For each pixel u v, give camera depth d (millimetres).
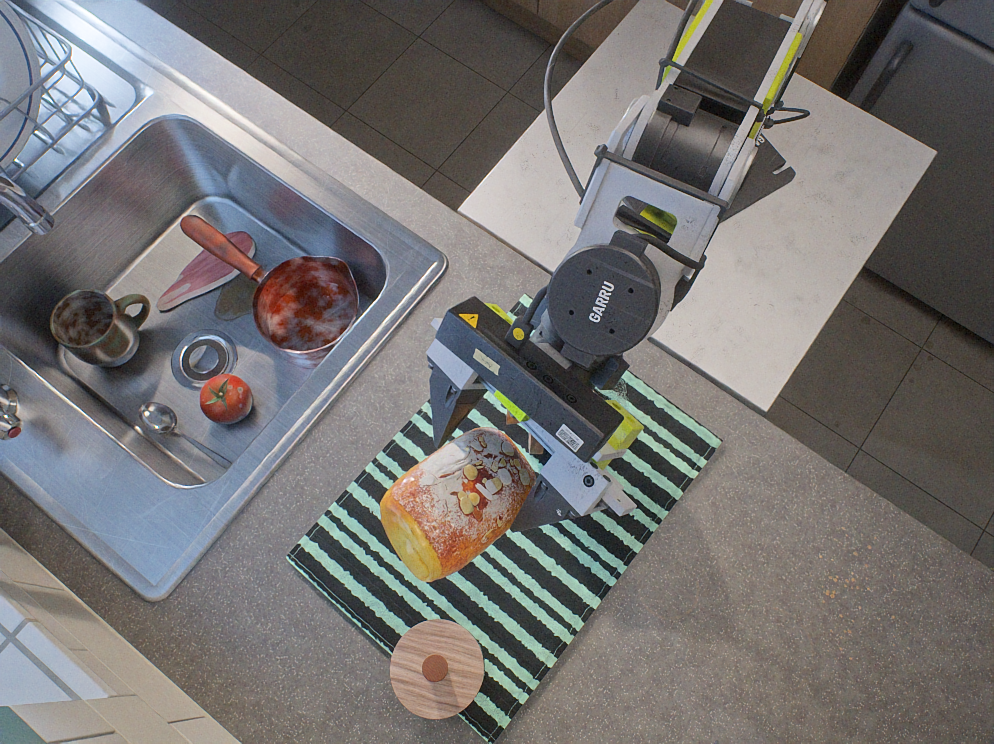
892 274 1897
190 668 833
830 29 1568
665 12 1159
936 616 851
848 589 860
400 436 912
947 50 1375
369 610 849
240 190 1153
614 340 452
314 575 861
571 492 544
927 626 848
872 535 879
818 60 1642
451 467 593
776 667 834
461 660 737
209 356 1122
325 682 829
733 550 874
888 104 1535
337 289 1155
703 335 990
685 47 550
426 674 709
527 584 858
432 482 582
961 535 1782
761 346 985
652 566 868
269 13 2269
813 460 908
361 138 2129
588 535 875
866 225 1042
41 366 1019
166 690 796
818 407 1881
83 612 829
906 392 1893
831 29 1567
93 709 630
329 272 1123
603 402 496
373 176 1032
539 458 904
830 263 1024
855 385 1899
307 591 859
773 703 822
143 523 881
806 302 1005
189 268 1166
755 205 1052
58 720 567
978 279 1740
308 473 902
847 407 1881
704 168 495
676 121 496
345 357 946
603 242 490
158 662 835
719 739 811
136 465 902
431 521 569
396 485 585
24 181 1034
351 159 1040
